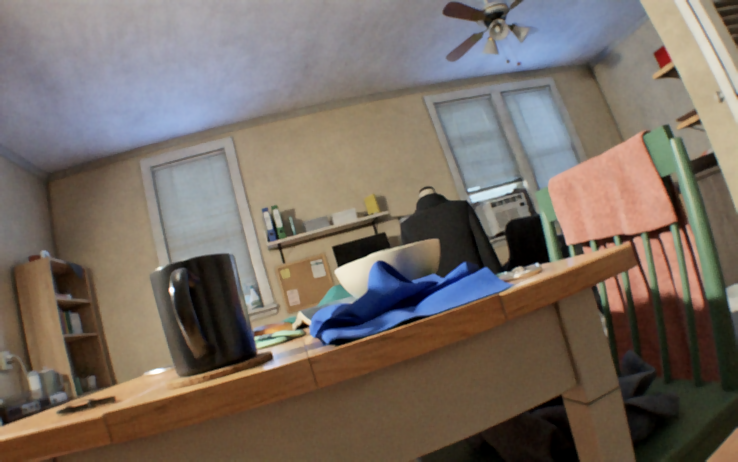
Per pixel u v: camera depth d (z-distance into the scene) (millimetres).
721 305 509
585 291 376
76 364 3032
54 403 2183
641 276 735
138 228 3469
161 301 333
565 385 360
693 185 543
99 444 253
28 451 241
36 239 3005
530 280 342
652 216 631
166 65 2606
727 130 1194
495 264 2028
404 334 305
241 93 3293
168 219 3555
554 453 480
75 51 2125
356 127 3998
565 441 441
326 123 3955
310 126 3922
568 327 366
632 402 462
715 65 890
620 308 791
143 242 3454
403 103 4138
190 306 294
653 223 631
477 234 2048
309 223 3529
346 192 3850
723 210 1580
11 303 2456
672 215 586
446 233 2054
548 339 366
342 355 295
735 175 1208
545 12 3286
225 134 3771
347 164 3906
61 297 2684
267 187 3737
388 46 3263
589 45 4140
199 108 3294
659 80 3801
